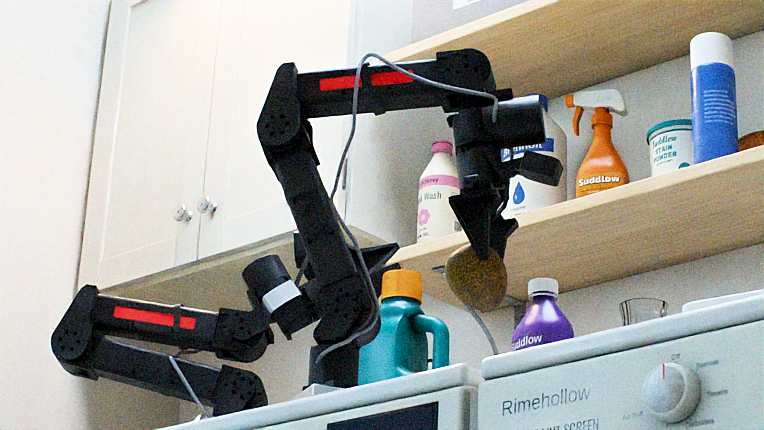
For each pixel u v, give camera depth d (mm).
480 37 2837
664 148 2599
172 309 2548
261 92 3109
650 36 2804
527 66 2923
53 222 3319
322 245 2188
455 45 2866
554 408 1815
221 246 3041
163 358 2520
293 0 3129
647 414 1732
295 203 2225
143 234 3216
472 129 2208
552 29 2800
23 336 3204
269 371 3310
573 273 2794
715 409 1679
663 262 2732
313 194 2217
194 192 3139
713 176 2419
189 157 3181
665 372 1705
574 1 2712
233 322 2525
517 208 2770
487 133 2207
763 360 1659
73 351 2510
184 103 3256
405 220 2974
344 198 2884
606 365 1787
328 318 2135
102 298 2557
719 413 1674
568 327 2305
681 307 2710
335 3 3035
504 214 2791
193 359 3474
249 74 3149
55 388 3233
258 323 2523
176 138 3239
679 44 2824
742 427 1651
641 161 2856
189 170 3169
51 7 3434
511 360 1879
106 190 3329
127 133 3353
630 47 2843
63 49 3434
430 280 2851
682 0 2690
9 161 3270
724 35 2532
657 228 2604
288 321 2539
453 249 2719
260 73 3128
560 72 2938
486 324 2976
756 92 2738
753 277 2635
